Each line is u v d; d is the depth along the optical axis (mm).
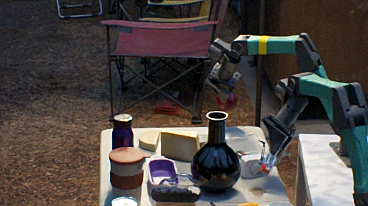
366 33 5162
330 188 3136
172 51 5597
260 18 4938
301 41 3242
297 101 3011
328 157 3361
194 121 5437
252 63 6403
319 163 3314
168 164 3183
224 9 5298
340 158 3346
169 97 5428
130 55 5290
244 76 6177
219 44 3386
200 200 3007
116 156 2948
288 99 3063
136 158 2937
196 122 5438
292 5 5072
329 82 2863
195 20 5911
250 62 6421
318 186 3149
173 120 5495
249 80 6113
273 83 5344
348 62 5218
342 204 3032
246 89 5968
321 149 3424
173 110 5571
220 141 2996
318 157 3360
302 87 2945
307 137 3522
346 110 2774
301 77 2951
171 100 5699
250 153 3340
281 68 5203
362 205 2771
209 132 2996
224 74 3431
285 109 3024
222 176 2981
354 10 5107
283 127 3010
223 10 5278
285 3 5065
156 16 7297
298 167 3561
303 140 3496
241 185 3107
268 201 3005
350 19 5125
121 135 3065
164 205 2919
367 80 5266
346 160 3316
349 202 3045
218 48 3393
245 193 3055
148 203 2985
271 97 5838
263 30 4961
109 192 3052
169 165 3181
